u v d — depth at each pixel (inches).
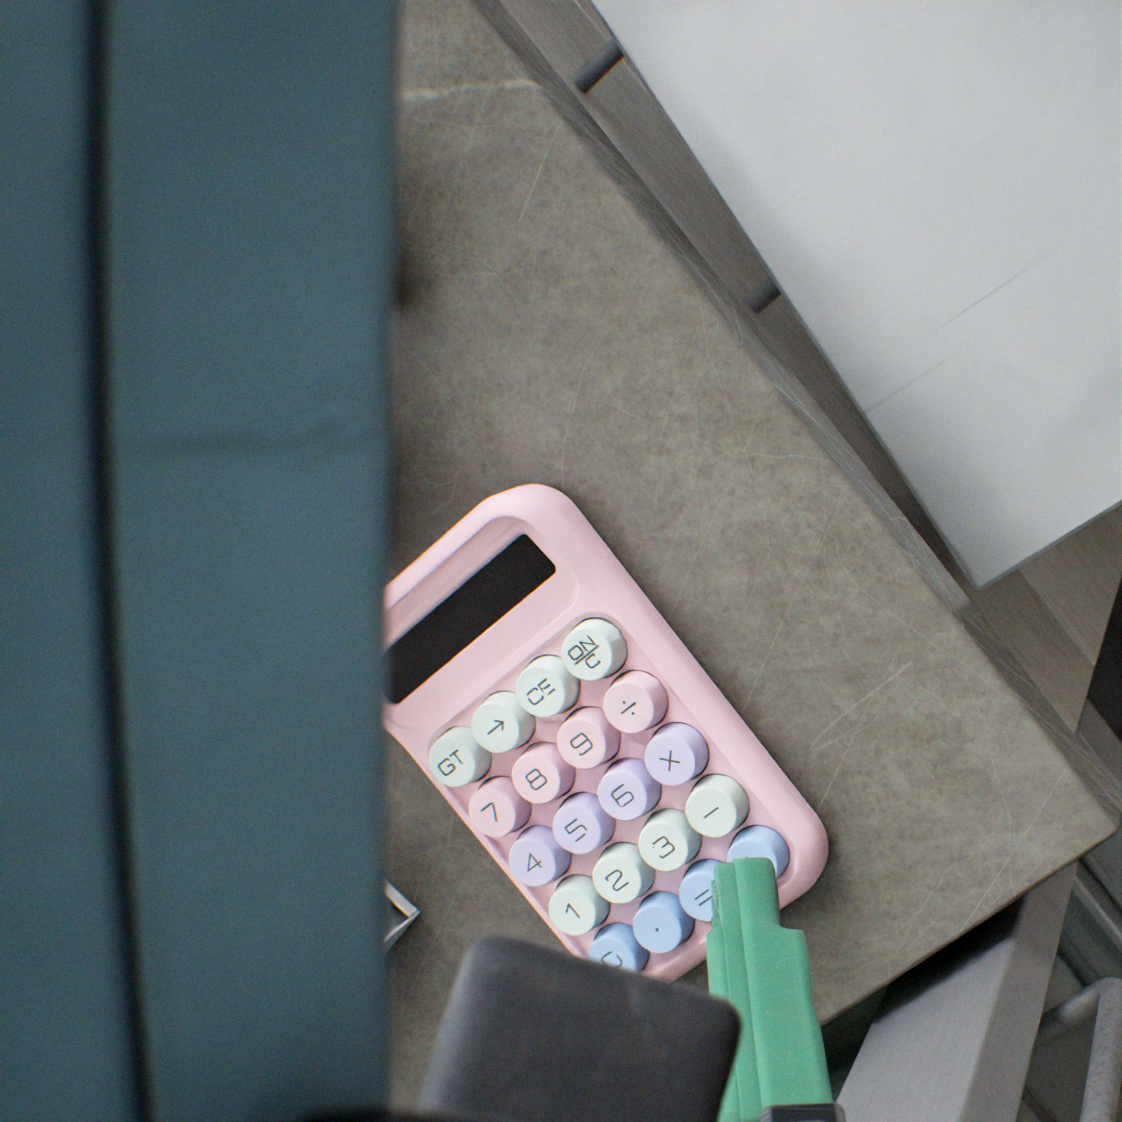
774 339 22.44
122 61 2.04
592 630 18.38
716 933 10.69
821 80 18.74
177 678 2.44
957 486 19.93
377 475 2.98
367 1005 3.28
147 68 2.10
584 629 18.39
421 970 21.38
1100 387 19.23
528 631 18.81
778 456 18.31
